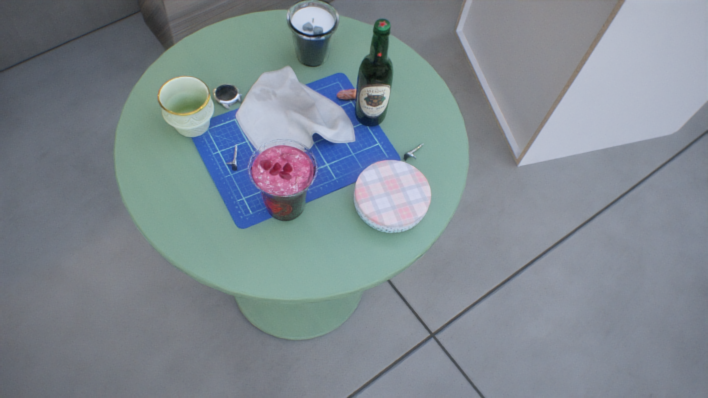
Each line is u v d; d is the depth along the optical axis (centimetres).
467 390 152.4
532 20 164.5
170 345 152.1
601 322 163.8
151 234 89.1
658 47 144.6
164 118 93.6
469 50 205.0
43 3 179.5
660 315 166.0
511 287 166.6
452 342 157.9
